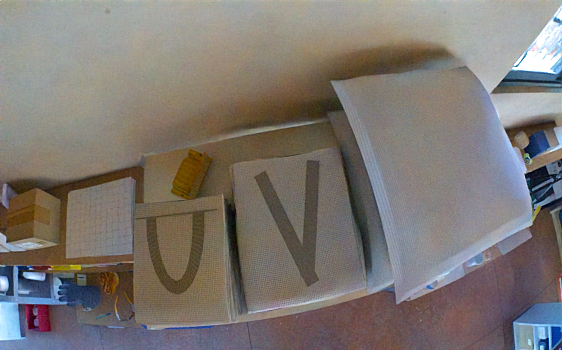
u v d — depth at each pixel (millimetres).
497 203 335
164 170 596
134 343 1865
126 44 334
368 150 405
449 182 343
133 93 435
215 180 589
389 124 391
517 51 481
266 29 387
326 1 353
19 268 729
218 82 476
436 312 1986
